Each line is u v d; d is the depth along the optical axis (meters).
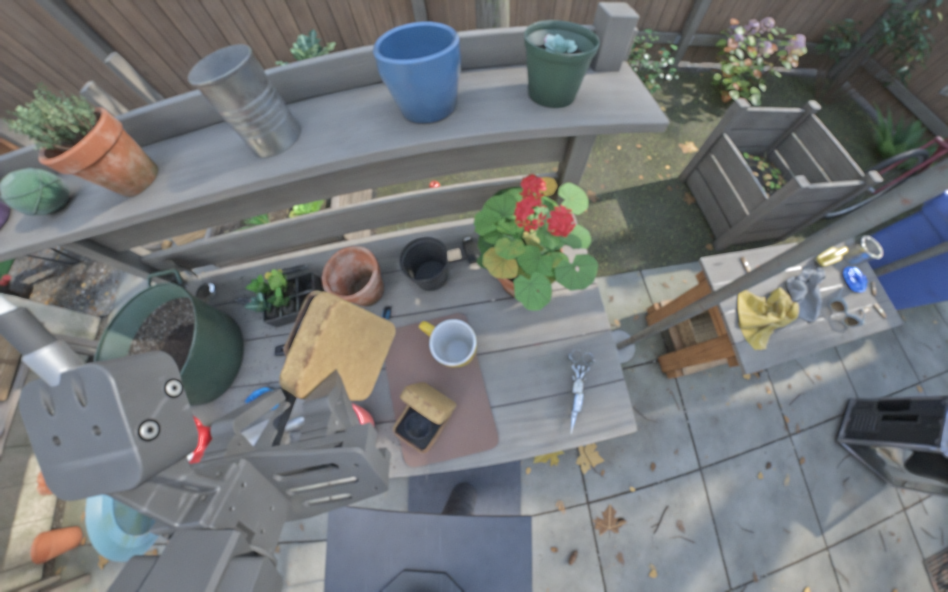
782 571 1.076
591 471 1.300
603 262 1.689
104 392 0.072
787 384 1.403
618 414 0.607
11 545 0.982
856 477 1.203
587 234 0.566
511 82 0.377
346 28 1.847
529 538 0.510
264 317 0.649
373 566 0.490
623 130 0.357
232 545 0.093
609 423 0.601
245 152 0.344
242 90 0.258
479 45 0.358
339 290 0.643
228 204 0.517
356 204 0.632
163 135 0.360
